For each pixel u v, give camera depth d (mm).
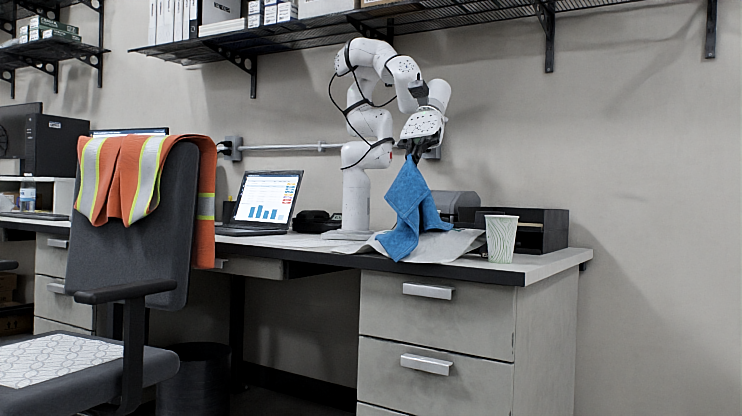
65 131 3043
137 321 1193
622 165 1732
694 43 1632
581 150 1797
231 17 2477
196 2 2317
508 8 1796
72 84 3328
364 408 1366
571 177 1813
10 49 3148
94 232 1537
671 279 1660
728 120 1587
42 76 3505
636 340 1709
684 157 1644
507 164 1925
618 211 1738
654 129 1686
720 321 1594
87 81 3247
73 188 2899
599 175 1768
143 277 1447
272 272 1526
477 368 1213
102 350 1372
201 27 2285
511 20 1920
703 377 1615
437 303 1264
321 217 2193
